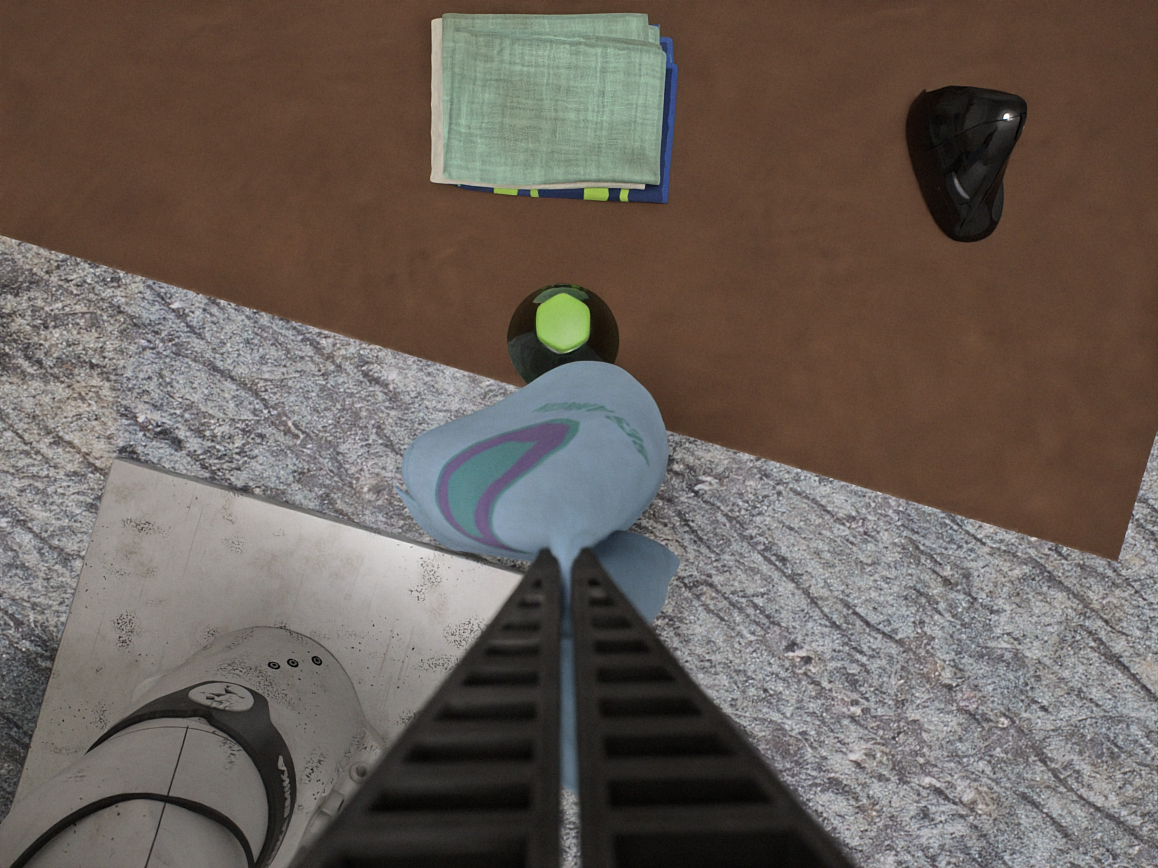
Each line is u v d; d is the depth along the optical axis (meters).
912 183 0.613
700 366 0.613
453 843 0.080
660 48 0.601
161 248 0.604
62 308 0.605
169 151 0.603
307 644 0.590
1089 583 0.621
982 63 0.612
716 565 0.616
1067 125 0.614
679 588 0.616
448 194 0.607
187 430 0.608
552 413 0.287
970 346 0.616
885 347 0.615
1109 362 0.618
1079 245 0.616
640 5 0.607
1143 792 0.624
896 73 0.611
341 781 0.590
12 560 0.607
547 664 0.114
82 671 0.595
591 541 0.169
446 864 0.081
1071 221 0.615
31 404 0.606
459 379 0.611
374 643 0.598
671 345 0.612
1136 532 0.621
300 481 0.610
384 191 0.607
